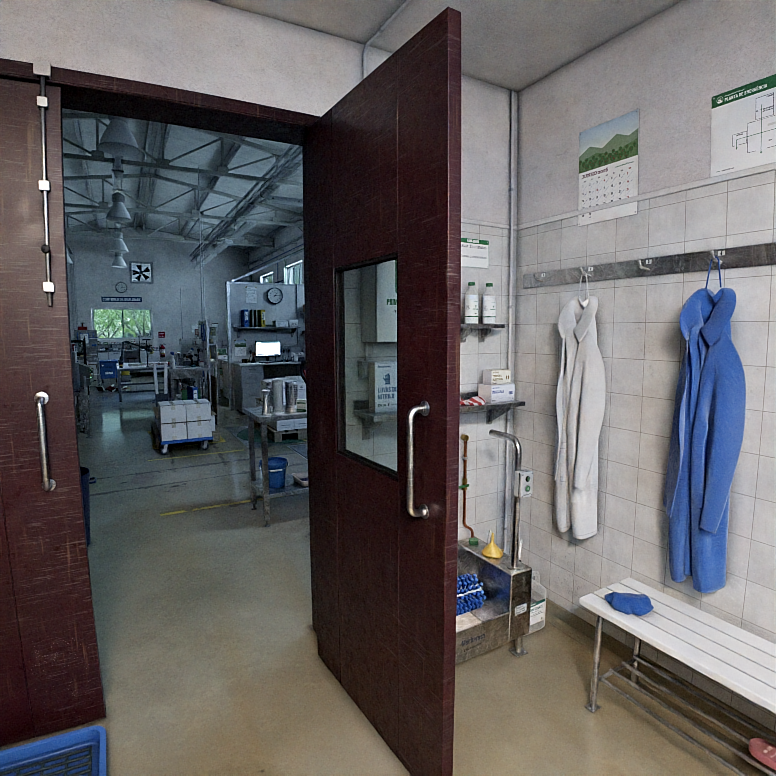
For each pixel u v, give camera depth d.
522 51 2.093
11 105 1.483
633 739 1.684
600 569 2.191
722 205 1.656
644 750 1.634
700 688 1.794
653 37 1.821
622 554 2.087
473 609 2.188
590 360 2.085
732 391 1.593
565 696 1.915
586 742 1.682
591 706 1.841
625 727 1.742
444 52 1.215
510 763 1.605
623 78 1.950
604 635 2.175
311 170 1.939
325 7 1.795
